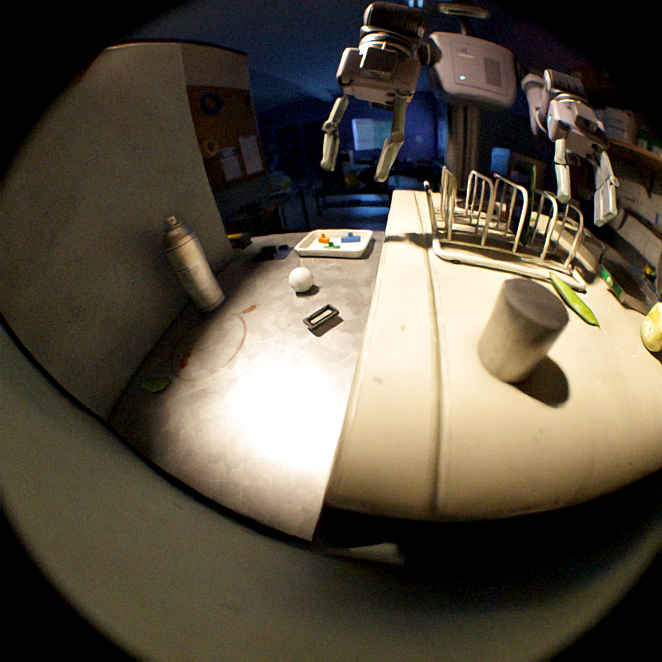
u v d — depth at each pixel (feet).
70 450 0.202
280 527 0.516
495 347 0.363
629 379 0.289
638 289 0.537
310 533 0.503
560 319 0.261
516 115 2.938
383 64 0.324
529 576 0.191
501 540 0.777
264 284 1.389
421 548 0.734
